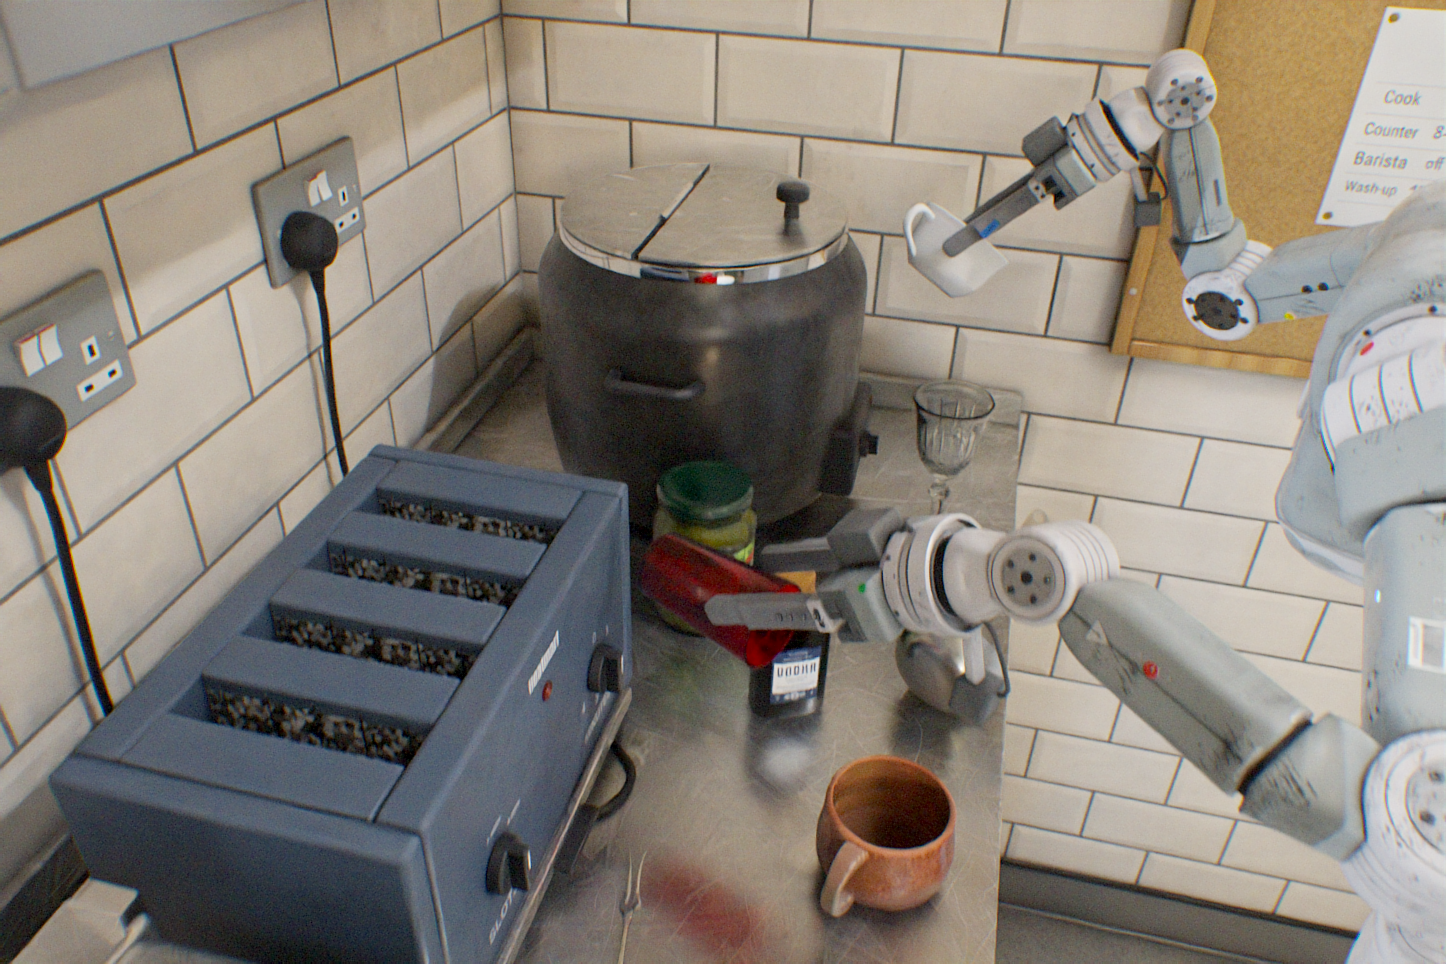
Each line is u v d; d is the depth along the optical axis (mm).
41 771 759
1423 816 456
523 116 1324
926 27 1164
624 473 1078
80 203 719
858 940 763
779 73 1224
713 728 926
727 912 779
